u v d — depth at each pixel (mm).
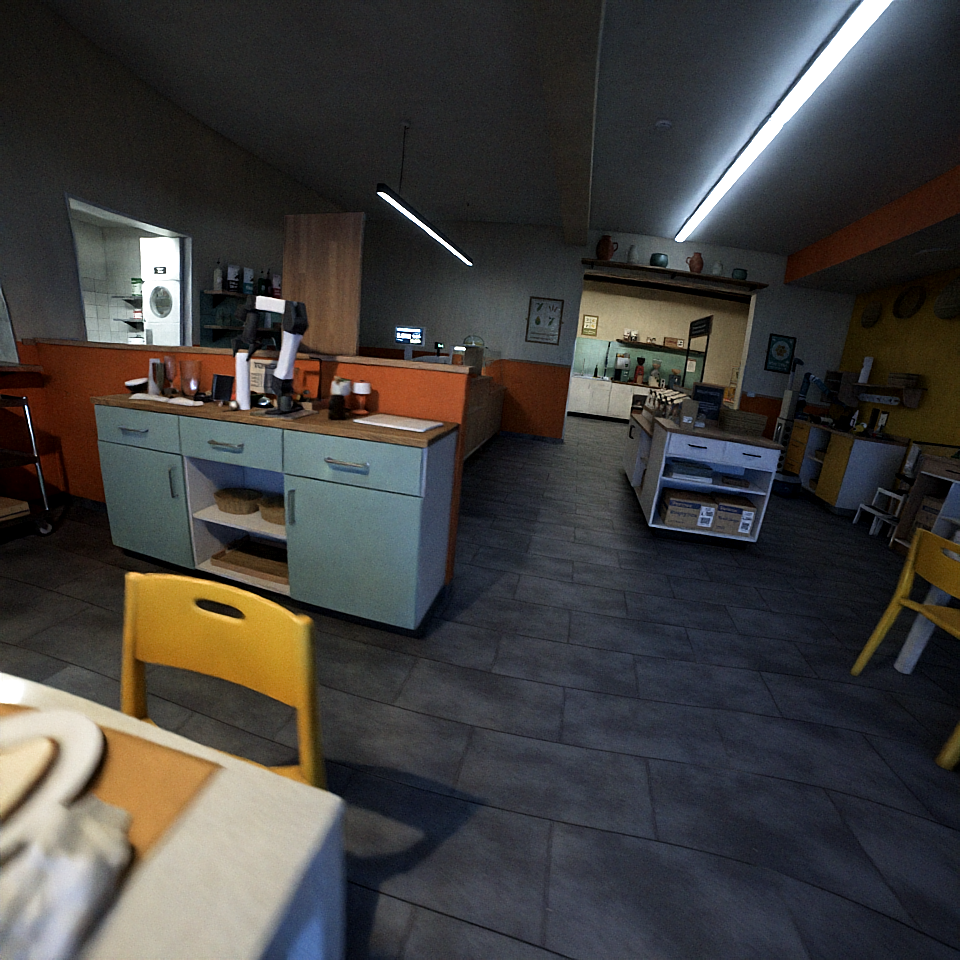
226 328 3817
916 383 4015
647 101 2554
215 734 1267
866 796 1233
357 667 1687
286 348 1738
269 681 759
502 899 917
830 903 970
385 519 1719
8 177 2278
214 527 2142
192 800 414
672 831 1096
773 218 4099
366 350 6806
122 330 6328
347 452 1682
